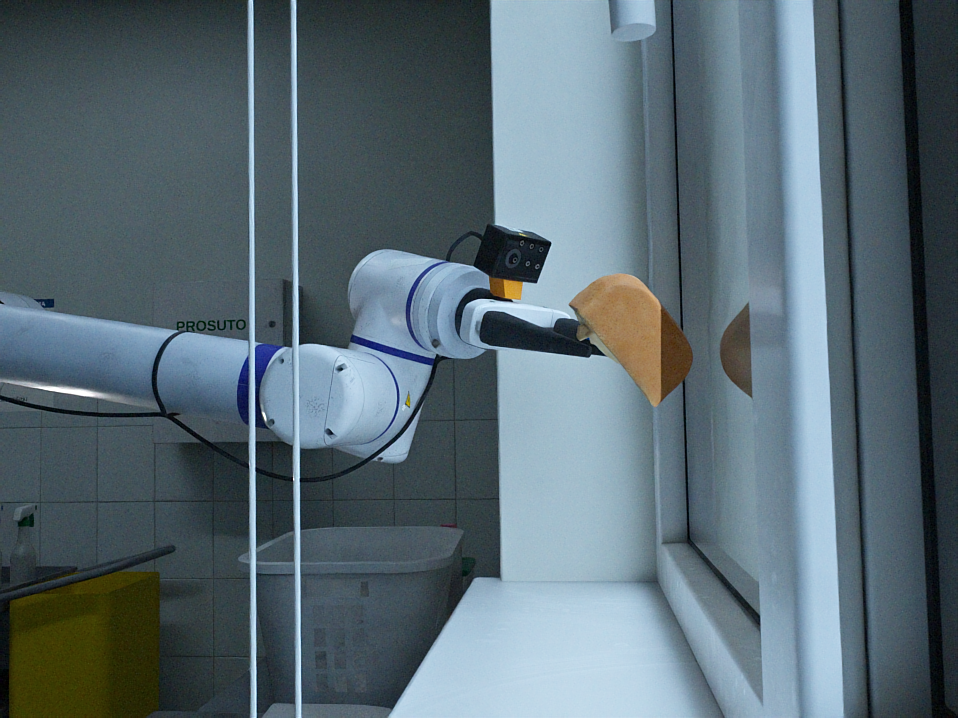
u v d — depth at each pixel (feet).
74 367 3.139
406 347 3.289
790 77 0.909
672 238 3.266
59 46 10.365
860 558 0.881
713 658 1.962
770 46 0.936
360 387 2.839
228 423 9.214
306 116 9.994
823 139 0.901
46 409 3.227
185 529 9.875
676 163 3.263
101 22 10.324
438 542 6.723
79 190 10.241
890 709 0.865
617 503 3.401
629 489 3.399
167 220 10.106
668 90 3.297
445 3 9.890
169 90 10.188
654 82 3.304
